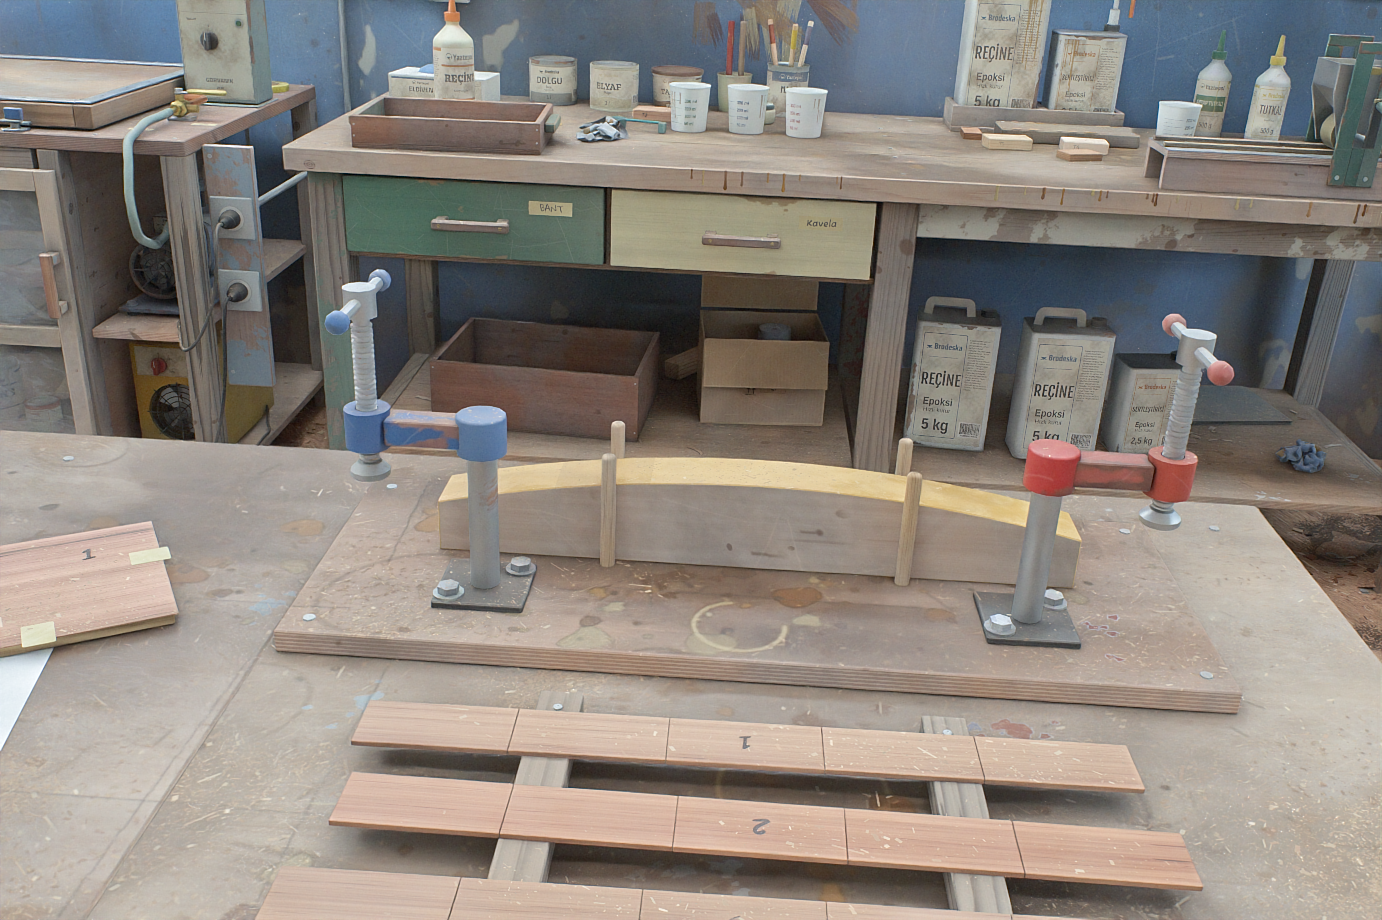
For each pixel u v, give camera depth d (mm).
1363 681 964
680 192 2433
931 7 3027
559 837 732
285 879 692
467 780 813
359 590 988
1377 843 795
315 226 2505
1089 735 886
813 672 921
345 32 3105
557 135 2650
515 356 3073
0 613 949
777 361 2832
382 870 736
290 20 3117
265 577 1036
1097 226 2429
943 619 985
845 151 2625
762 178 2397
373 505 1123
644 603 988
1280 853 782
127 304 2680
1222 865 770
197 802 783
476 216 2469
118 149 2438
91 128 2467
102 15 3136
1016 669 925
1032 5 2808
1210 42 3026
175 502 1152
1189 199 2371
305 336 3447
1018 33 2833
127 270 2807
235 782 802
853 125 2928
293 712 871
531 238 2481
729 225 2450
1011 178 2433
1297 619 1045
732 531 1034
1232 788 839
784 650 935
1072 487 925
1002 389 3191
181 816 771
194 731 848
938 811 778
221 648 939
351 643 932
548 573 1025
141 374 2788
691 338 3392
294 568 1051
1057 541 1022
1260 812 817
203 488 1180
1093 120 2886
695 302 3352
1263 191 2388
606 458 1000
